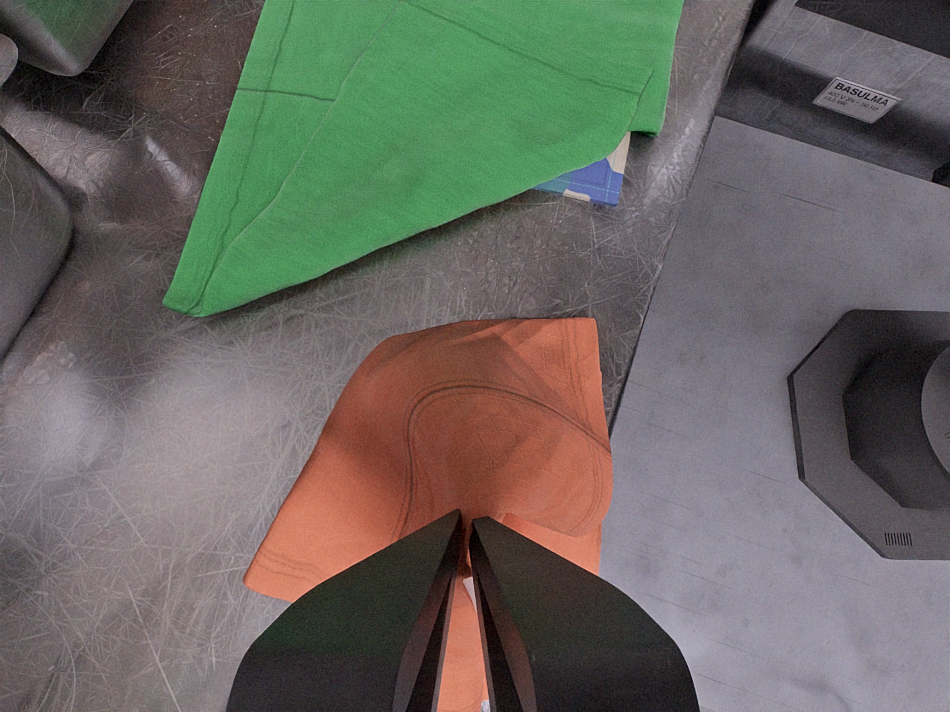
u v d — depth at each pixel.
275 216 0.277
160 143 0.301
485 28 0.310
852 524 0.417
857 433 0.420
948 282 0.473
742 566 0.415
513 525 0.224
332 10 0.315
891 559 0.410
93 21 0.273
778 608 0.409
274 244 0.268
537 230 0.295
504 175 0.280
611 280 0.289
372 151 0.291
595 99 0.298
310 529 0.241
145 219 0.290
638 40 0.311
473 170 0.278
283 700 0.061
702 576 0.413
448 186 0.276
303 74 0.305
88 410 0.266
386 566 0.094
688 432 0.438
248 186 0.292
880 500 0.420
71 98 0.306
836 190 0.492
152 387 0.270
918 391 0.370
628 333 0.282
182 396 0.269
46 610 0.245
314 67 0.306
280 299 0.282
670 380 0.447
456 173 0.278
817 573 0.415
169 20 0.320
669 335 0.456
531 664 0.064
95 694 0.238
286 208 0.280
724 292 0.466
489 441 0.154
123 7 0.287
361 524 0.236
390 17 0.310
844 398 0.436
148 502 0.257
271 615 0.247
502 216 0.296
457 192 0.277
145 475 0.260
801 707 0.394
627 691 0.062
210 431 0.266
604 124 0.291
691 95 0.317
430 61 0.303
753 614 0.407
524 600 0.081
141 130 0.303
